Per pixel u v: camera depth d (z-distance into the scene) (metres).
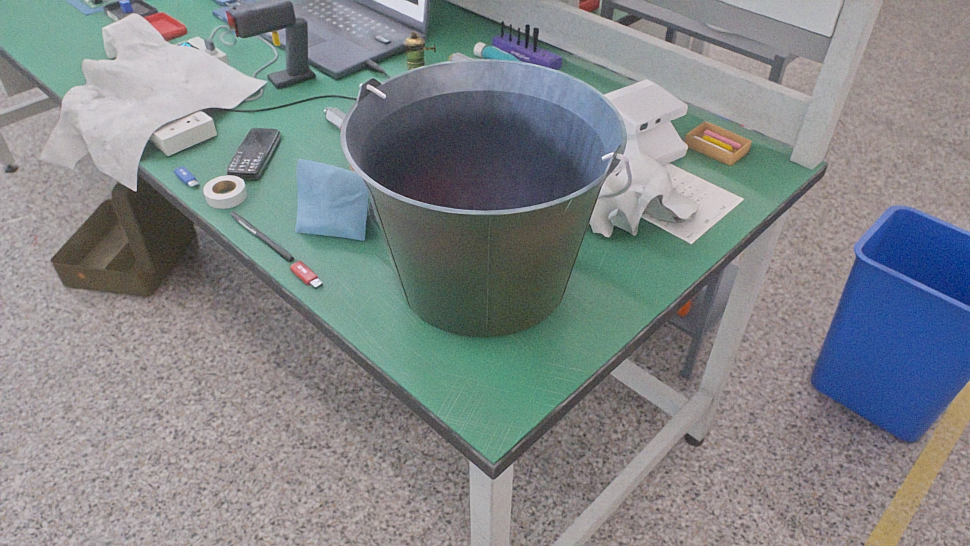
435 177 1.013
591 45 1.392
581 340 0.912
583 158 0.927
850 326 1.679
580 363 0.885
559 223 0.780
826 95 1.107
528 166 1.008
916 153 2.657
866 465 1.702
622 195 1.039
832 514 1.610
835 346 1.741
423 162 0.990
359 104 0.870
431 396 0.847
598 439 1.748
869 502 1.632
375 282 0.986
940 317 1.506
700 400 1.581
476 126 0.992
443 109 0.968
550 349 0.901
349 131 0.836
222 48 1.484
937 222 1.650
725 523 1.592
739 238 1.059
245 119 1.286
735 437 1.755
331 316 0.939
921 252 1.706
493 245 0.771
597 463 1.700
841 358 1.747
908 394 1.665
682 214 1.062
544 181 1.003
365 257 1.023
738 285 1.393
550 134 0.965
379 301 0.959
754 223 1.085
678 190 1.142
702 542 1.560
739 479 1.672
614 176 1.093
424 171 0.997
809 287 2.138
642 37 1.312
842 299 1.668
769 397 1.844
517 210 0.721
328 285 0.981
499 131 0.995
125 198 1.829
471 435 0.808
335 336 0.924
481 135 0.999
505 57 1.399
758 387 1.867
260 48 1.486
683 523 1.592
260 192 1.131
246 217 1.086
